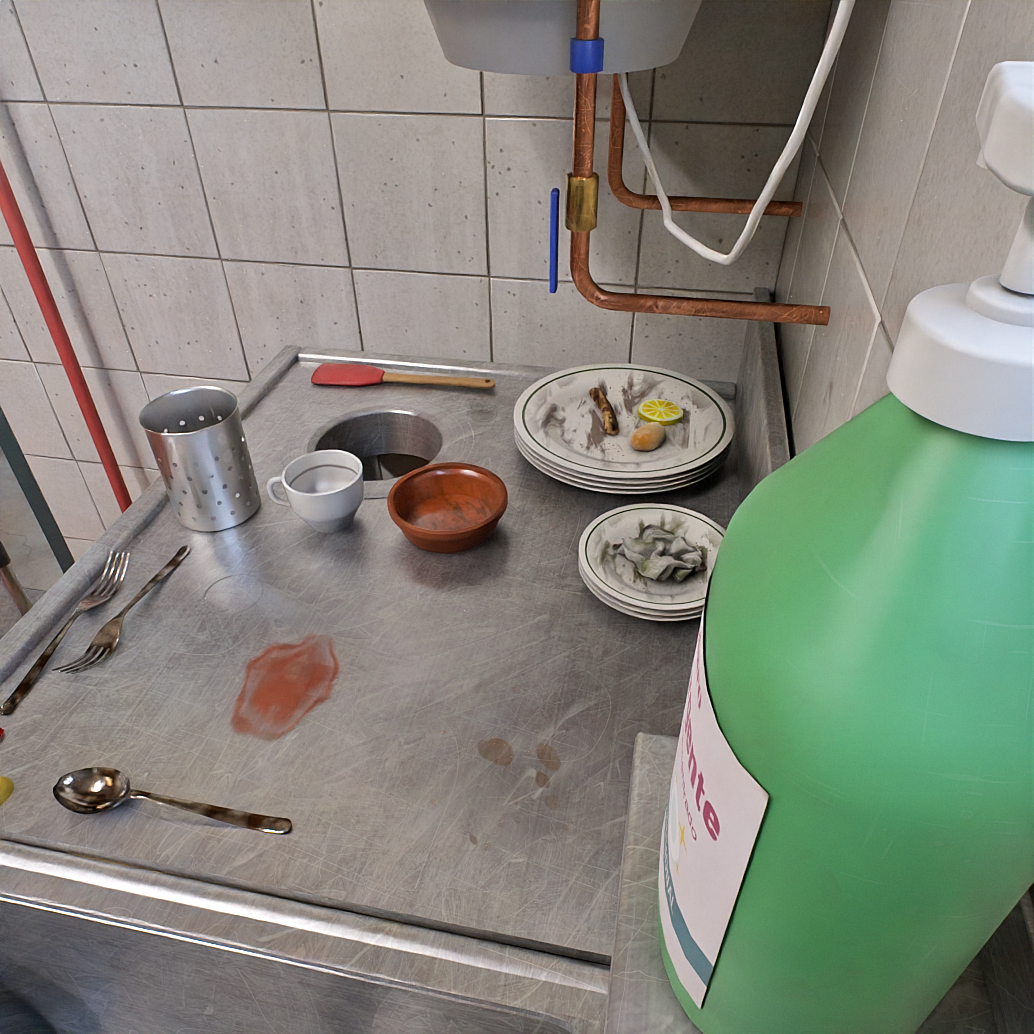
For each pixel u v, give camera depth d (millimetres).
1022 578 133
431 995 510
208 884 566
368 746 647
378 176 1037
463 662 717
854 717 140
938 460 136
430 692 691
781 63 871
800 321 633
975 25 378
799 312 629
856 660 140
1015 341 124
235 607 777
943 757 136
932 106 432
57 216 1168
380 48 943
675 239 1009
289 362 1173
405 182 1034
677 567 759
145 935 547
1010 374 123
